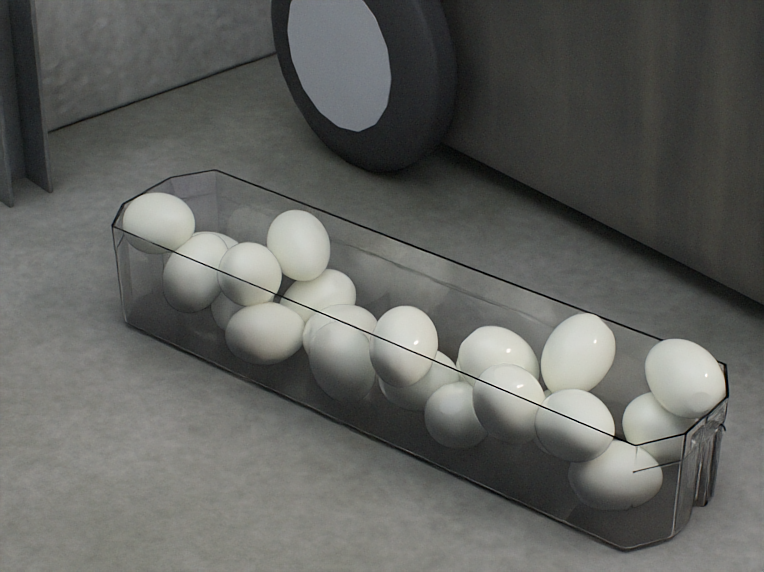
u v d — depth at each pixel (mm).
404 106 1370
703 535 1065
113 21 1518
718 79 1191
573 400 1052
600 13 1253
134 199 1235
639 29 1230
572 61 1295
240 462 1129
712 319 1268
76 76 1515
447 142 1451
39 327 1262
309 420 1167
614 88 1272
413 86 1357
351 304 1232
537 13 1303
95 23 1506
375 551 1055
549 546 1058
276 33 1465
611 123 1288
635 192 1297
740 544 1057
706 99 1207
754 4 1141
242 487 1107
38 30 1471
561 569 1040
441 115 1370
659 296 1295
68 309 1282
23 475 1116
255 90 1591
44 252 1351
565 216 1395
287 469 1122
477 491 1103
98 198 1423
